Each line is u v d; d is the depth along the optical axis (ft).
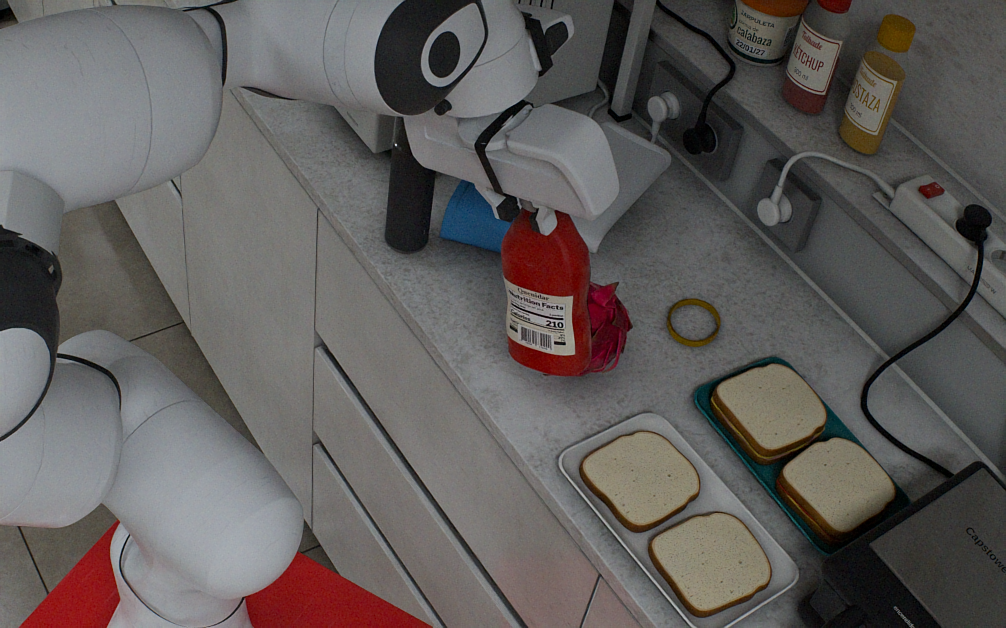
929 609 3.333
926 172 4.639
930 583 3.397
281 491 2.798
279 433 6.624
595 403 4.227
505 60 3.020
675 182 5.128
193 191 6.589
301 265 5.454
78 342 2.974
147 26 2.126
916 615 3.324
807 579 3.794
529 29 3.060
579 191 3.133
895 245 4.299
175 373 7.813
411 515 5.283
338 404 5.624
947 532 3.536
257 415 6.893
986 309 4.114
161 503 2.724
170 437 2.792
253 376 6.701
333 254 5.076
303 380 5.955
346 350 5.305
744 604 3.689
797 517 3.948
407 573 5.704
